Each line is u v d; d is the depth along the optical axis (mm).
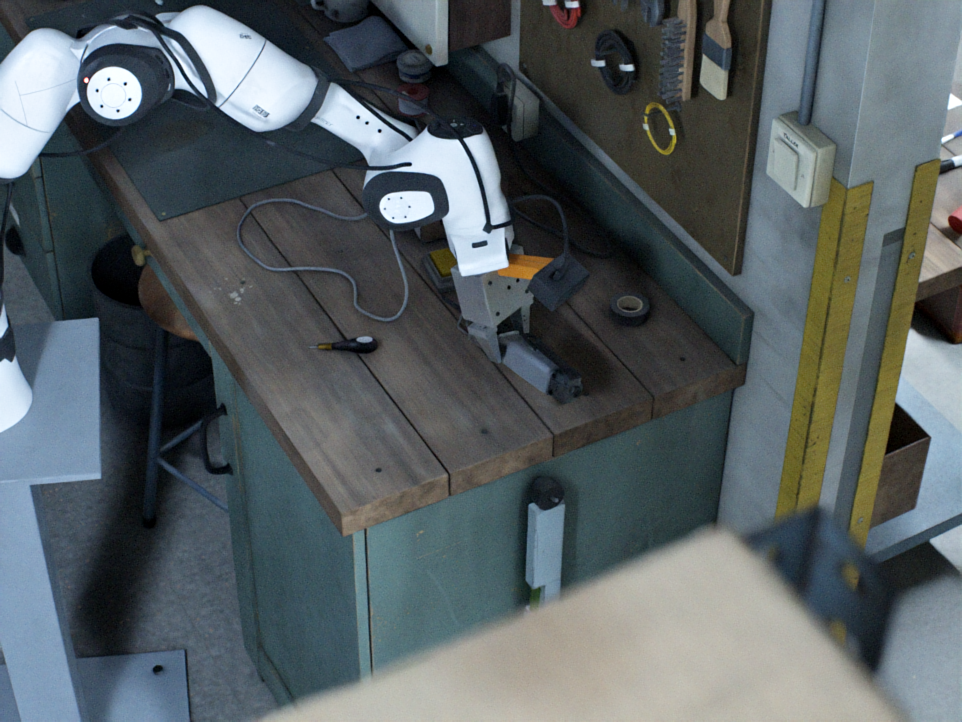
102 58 2341
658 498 2874
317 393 2685
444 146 2465
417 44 3093
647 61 2717
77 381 2773
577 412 2668
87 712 3344
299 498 2782
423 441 2624
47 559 2920
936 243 3017
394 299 2847
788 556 568
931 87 2373
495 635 456
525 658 451
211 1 3490
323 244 2944
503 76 3150
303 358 2741
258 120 2439
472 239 2524
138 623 3527
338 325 2799
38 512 2865
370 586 2654
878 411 2722
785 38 2422
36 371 2788
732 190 2622
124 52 2348
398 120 2593
